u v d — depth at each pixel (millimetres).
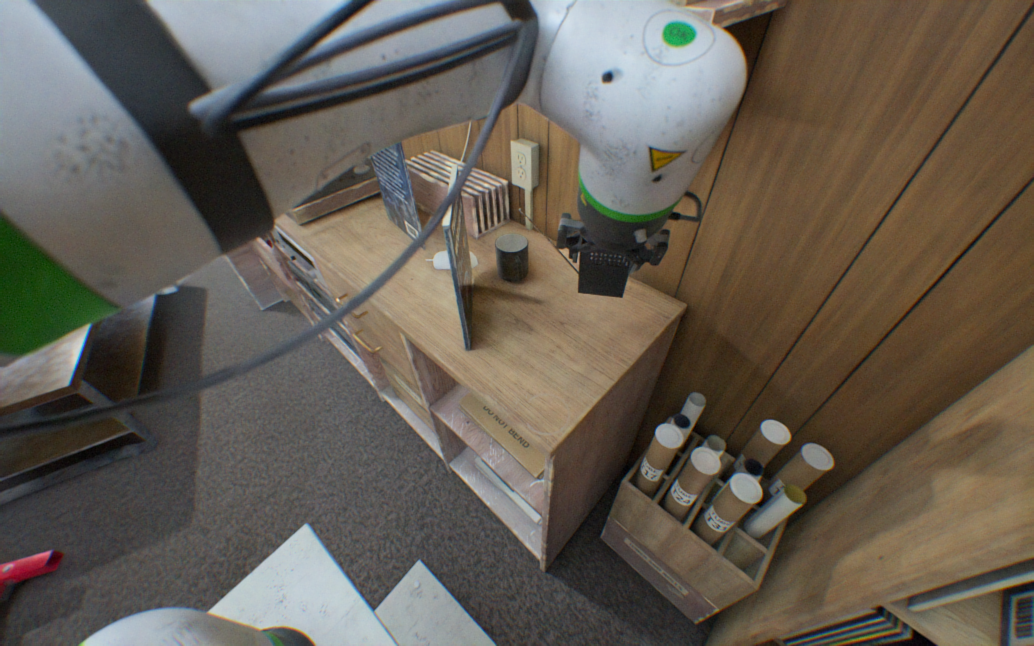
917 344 640
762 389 898
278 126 173
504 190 1122
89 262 141
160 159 143
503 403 731
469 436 1113
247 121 152
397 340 1016
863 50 511
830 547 748
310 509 1417
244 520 1395
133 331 1867
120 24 134
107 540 1359
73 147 127
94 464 1529
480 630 1148
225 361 1931
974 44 449
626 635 1141
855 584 596
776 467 988
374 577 1261
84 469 1516
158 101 135
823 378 781
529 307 918
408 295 959
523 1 246
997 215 507
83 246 137
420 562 1277
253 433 1643
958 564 440
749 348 863
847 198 604
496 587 1233
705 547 895
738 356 894
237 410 1726
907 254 589
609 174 310
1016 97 448
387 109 218
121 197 139
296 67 149
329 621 522
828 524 820
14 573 1182
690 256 845
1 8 120
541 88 289
